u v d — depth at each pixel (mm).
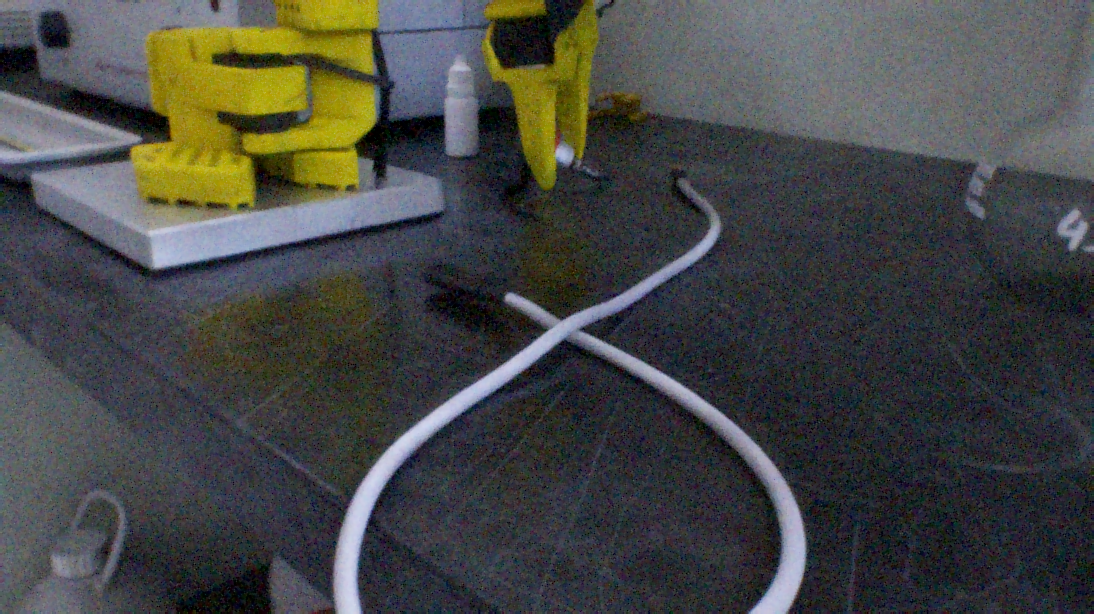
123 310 360
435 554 215
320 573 251
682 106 801
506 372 297
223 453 281
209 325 346
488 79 771
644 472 250
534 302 372
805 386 300
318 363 315
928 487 244
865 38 673
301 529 254
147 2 711
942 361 320
